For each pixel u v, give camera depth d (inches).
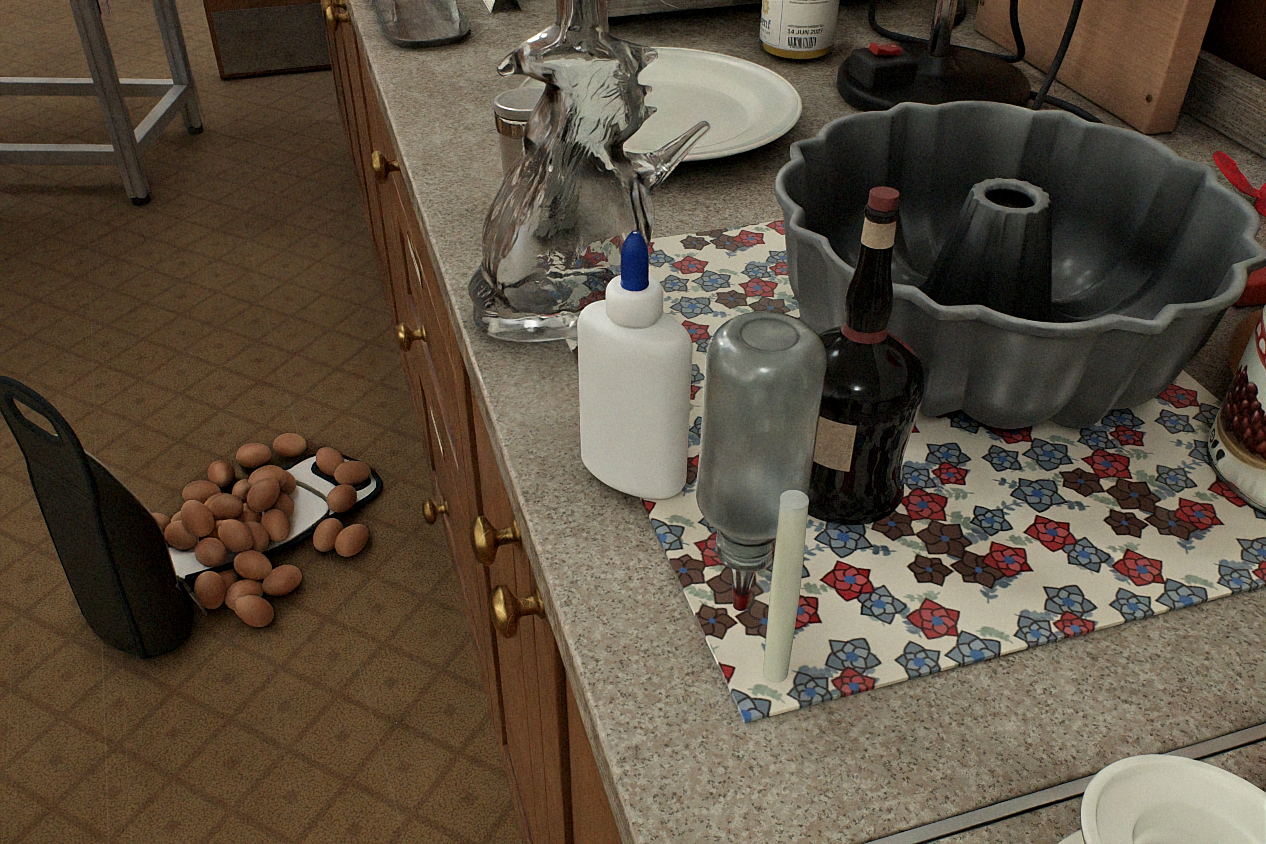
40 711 58.39
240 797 54.49
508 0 47.02
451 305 28.33
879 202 18.53
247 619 62.11
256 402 79.73
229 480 71.58
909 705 18.34
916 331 22.00
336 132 116.88
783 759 17.49
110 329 86.99
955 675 18.84
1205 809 11.63
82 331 86.72
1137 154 26.93
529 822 44.46
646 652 19.17
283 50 127.73
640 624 19.67
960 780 17.23
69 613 63.77
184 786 54.94
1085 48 38.54
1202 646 19.40
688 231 31.12
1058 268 28.55
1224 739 17.88
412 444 76.16
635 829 16.52
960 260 24.76
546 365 25.91
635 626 19.63
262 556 64.33
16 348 84.79
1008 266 24.28
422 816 53.77
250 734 57.39
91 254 96.18
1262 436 21.43
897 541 21.27
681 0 44.08
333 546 67.47
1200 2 34.05
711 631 19.44
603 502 22.19
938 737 17.85
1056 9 39.62
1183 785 11.82
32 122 118.11
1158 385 22.79
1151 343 21.78
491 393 25.03
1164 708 18.35
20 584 65.52
